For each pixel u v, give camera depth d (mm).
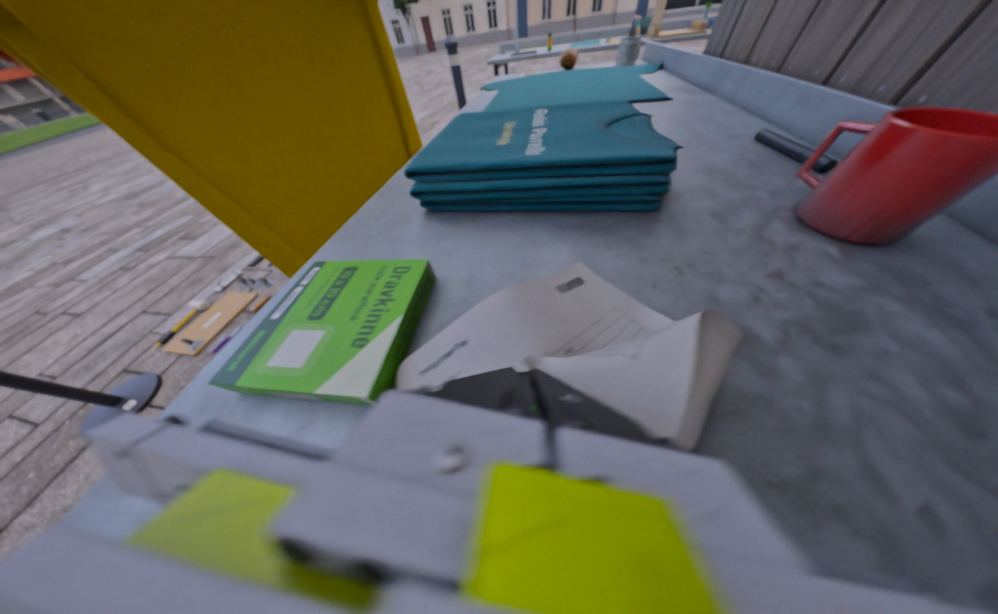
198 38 499
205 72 527
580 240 256
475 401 66
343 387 149
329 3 618
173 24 469
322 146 753
